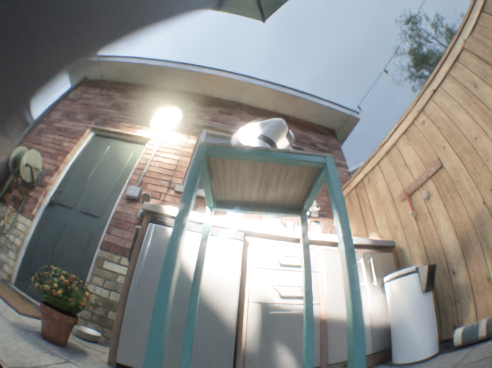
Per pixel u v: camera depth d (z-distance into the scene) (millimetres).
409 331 711
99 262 1293
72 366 352
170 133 2375
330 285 1080
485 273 577
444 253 932
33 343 316
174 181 1972
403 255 1294
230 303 879
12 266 920
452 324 650
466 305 618
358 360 289
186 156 2213
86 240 1422
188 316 616
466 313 591
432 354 543
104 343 861
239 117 2918
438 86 1133
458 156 959
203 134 2605
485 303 491
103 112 2324
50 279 606
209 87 2988
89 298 694
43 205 1408
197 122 2632
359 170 2107
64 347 477
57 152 1749
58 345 453
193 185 567
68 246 1323
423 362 531
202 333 755
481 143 769
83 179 1760
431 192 1168
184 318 779
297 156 673
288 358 771
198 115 2721
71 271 1211
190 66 2822
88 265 1308
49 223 1360
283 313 891
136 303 755
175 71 2776
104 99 2507
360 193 2057
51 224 1363
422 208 1227
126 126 2271
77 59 51
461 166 928
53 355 340
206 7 189
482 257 636
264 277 1037
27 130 1704
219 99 3109
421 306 754
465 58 821
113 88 2712
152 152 2124
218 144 684
